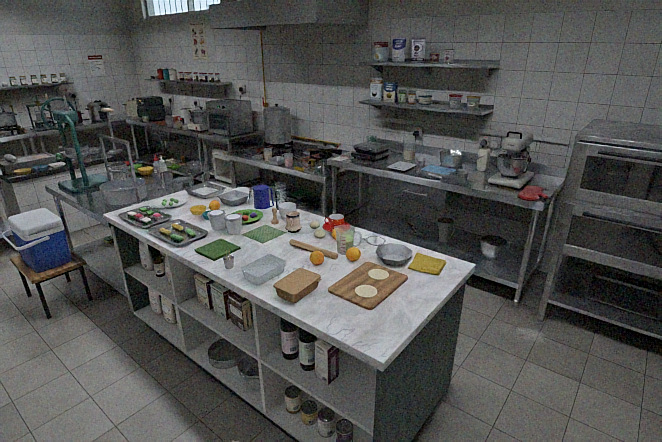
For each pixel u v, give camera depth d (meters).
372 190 4.262
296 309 1.529
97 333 2.679
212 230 2.195
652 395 2.155
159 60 6.014
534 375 2.313
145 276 2.480
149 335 2.663
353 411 1.549
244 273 1.775
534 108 3.042
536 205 2.580
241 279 1.729
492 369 2.363
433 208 3.868
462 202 3.660
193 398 2.179
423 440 1.936
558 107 2.938
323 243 2.043
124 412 2.089
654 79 2.537
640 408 2.078
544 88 2.957
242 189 3.258
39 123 5.324
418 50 3.304
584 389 2.208
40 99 5.582
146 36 6.038
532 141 2.933
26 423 2.015
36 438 1.936
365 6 3.594
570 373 2.321
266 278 1.736
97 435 1.959
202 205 2.463
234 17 3.716
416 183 3.090
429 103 3.404
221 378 2.156
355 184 4.382
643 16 2.472
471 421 2.032
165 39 5.753
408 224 3.826
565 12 2.726
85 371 2.357
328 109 4.293
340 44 3.946
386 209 4.224
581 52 2.742
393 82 3.545
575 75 2.807
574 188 2.340
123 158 6.218
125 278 2.605
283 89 4.610
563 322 2.759
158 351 2.521
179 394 2.204
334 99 4.202
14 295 3.093
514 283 2.867
